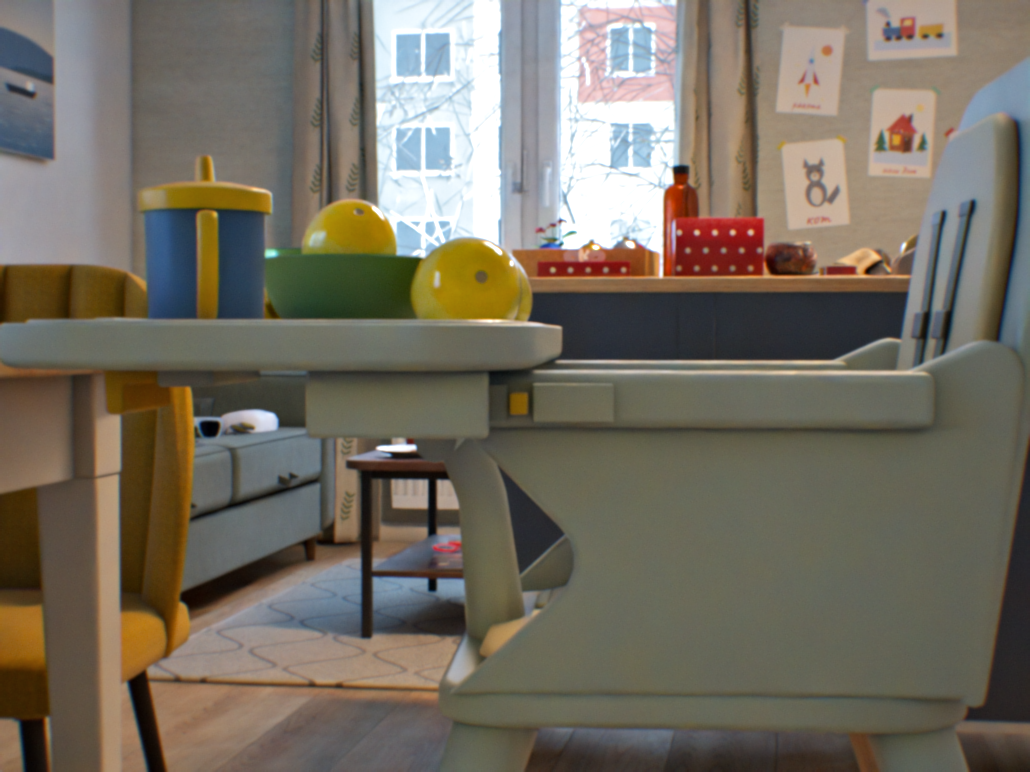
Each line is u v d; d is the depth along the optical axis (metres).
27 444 1.388
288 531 5.119
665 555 0.915
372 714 3.336
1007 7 5.702
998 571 0.906
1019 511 2.753
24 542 2.008
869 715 0.911
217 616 4.486
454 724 0.953
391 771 2.903
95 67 5.898
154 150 6.210
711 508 0.912
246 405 5.501
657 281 2.833
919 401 0.889
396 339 0.844
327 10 5.918
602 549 0.917
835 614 0.910
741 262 2.838
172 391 1.908
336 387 0.873
